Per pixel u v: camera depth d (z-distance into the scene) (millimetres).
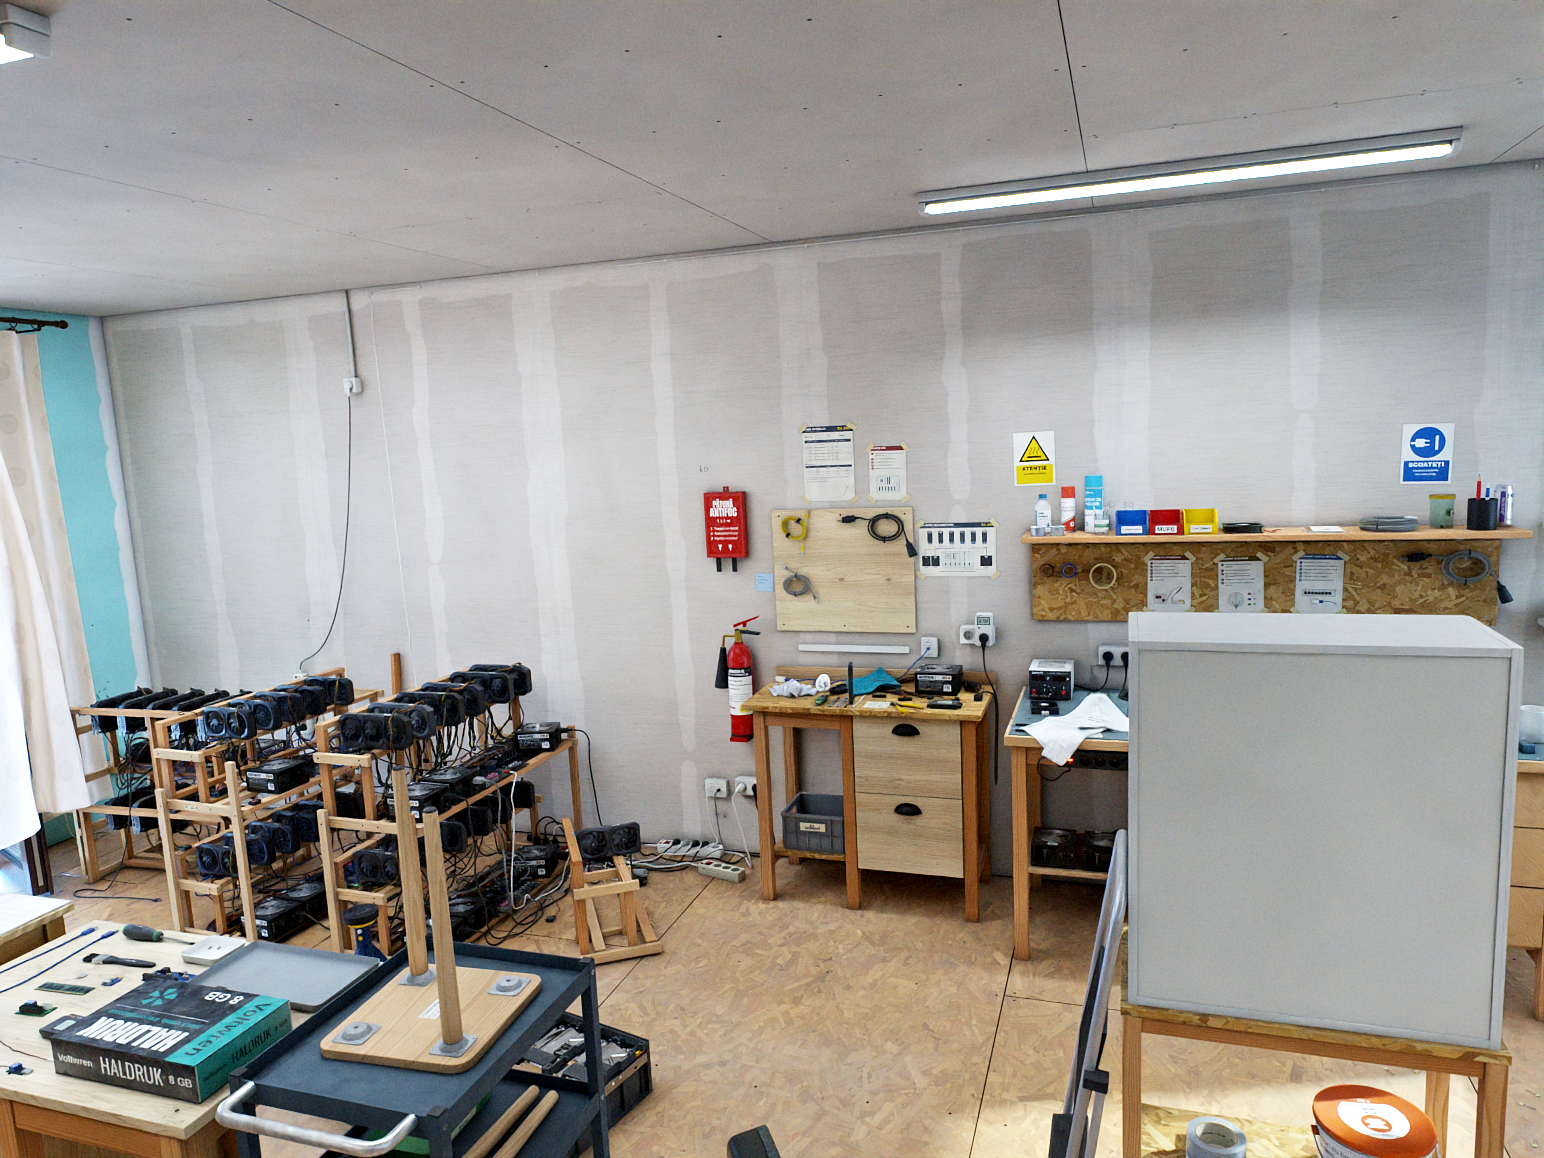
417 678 4948
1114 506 3815
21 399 4620
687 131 2515
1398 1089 2771
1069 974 3419
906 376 3986
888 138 2662
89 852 4516
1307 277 3504
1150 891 1914
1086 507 3761
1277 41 2090
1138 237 3652
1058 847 3686
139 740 5447
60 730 4291
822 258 4020
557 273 4391
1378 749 1755
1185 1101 2764
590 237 3782
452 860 4604
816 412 4122
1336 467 3563
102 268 3926
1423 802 1745
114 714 4345
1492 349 3367
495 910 3887
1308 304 3515
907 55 2068
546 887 4279
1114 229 3672
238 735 3983
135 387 5234
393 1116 1626
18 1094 1853
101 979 2238
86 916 4215
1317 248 3481
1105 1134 2652
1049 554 3896
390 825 3569
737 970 3547
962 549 4016
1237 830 1848
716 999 3372
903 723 3768
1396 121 2735
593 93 2205
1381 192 3399
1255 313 3570
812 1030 3172
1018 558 3955
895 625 4135
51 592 4742
